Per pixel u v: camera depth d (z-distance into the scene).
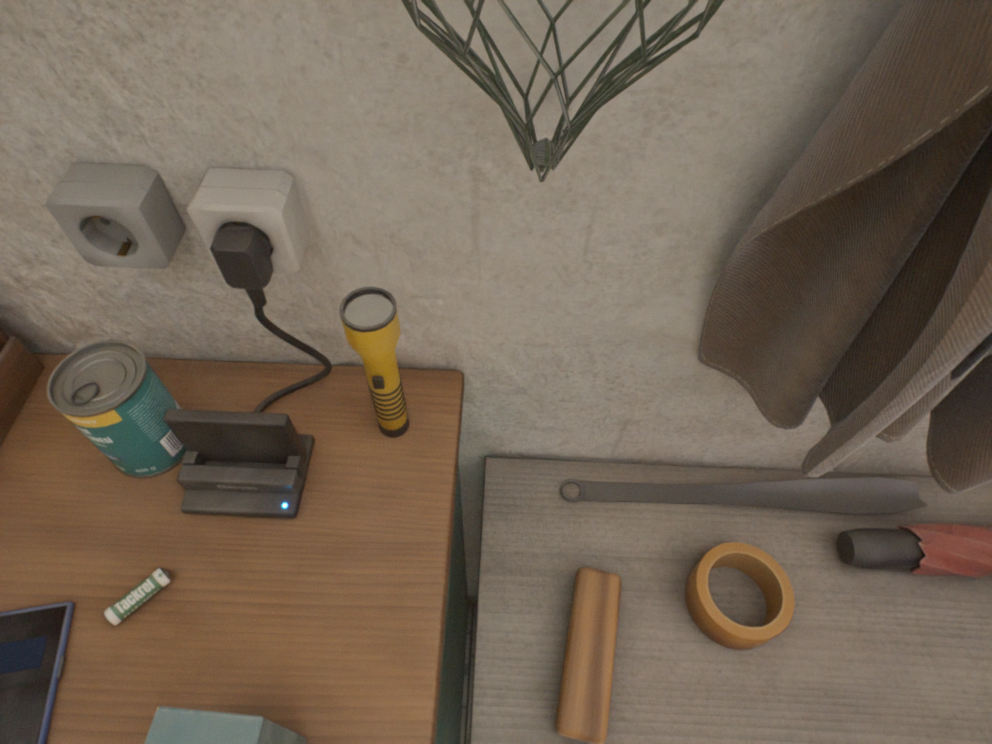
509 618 0.674
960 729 0.619
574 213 0.481
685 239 0.498
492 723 0.616
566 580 0.698
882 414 0.414
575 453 0.789
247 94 0.412
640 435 0.747
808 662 0.652
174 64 0.398
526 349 0.621
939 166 0.356
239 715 0.361
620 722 0.618
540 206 0.477
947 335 0.348
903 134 0.310
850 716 0.624
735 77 0.390
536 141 0.398
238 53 0.390
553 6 0.360
